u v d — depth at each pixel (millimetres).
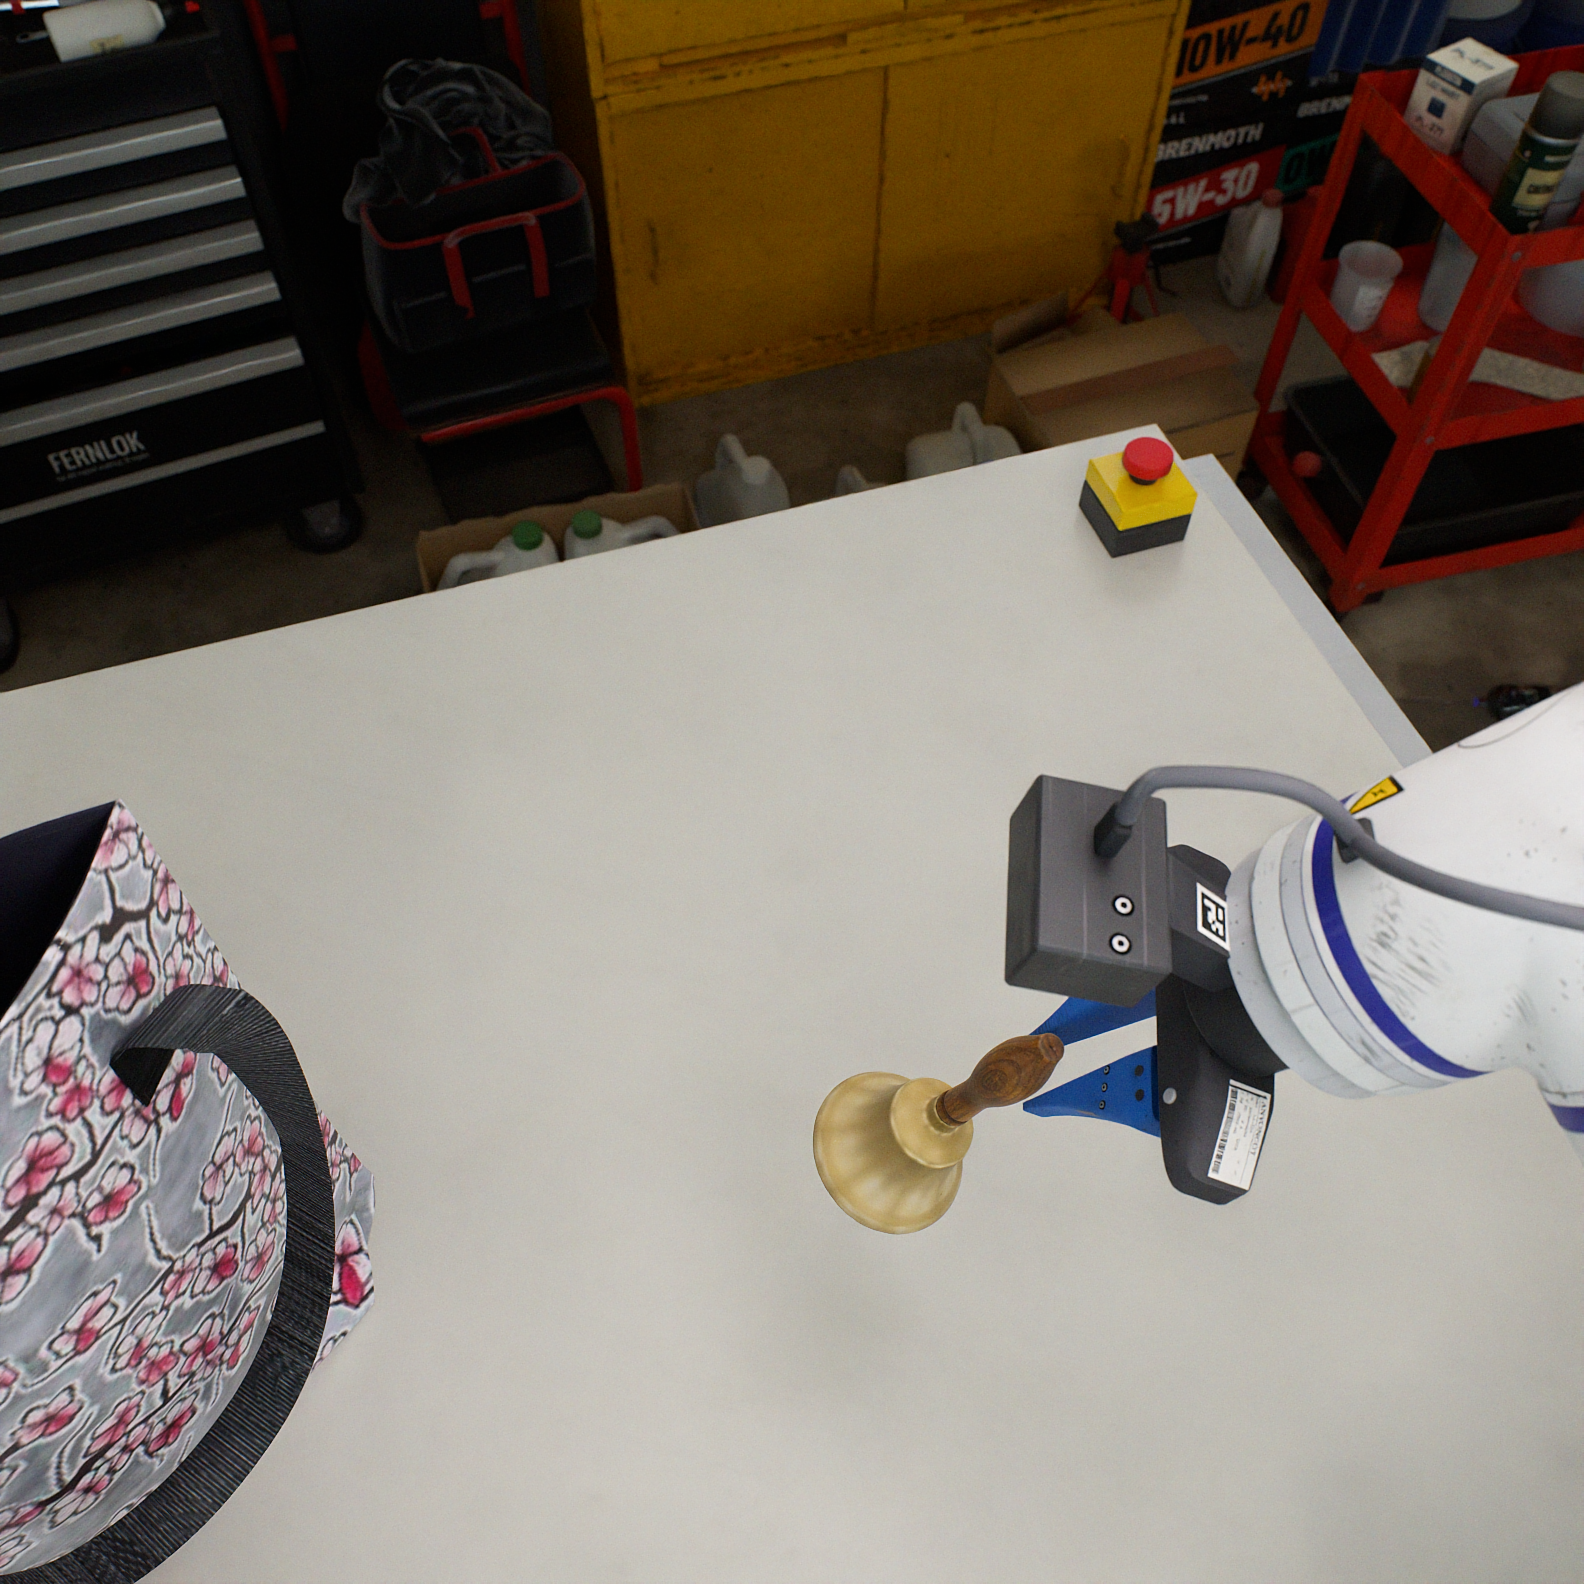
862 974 980
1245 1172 520
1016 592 1184
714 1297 855
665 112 2273
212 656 1144
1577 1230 879
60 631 2366
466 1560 775
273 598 2408
